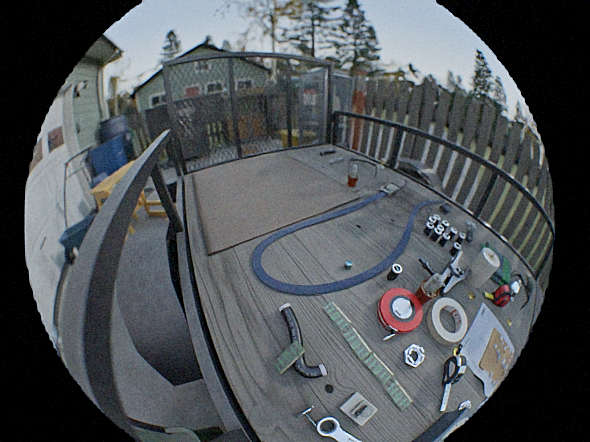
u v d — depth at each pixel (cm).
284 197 72.9
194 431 16.6
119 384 37.6
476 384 12.8
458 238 48.8
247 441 13.6
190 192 80.5
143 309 30.9
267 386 24.0
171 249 54.2
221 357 27.9
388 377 23.0
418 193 79.1
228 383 26.4
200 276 43.5
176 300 34.5
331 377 25.0
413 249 49.4
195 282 45.5
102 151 150.0
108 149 155.1
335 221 61.3
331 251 50.2
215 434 21.1
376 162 112.5
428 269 39.0
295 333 30.3
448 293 35.4
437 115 94.2
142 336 28.4
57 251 78.1
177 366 31.6
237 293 40.2
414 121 114.6
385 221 60.9
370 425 16.0
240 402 21.1
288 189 78.2
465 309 30.3
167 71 60.2
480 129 67.3
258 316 35.7
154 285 33.8
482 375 13.4
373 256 48.5
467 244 49.2
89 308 6.2
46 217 63.5
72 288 6.2
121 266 34.7
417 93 99.4
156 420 30.6
